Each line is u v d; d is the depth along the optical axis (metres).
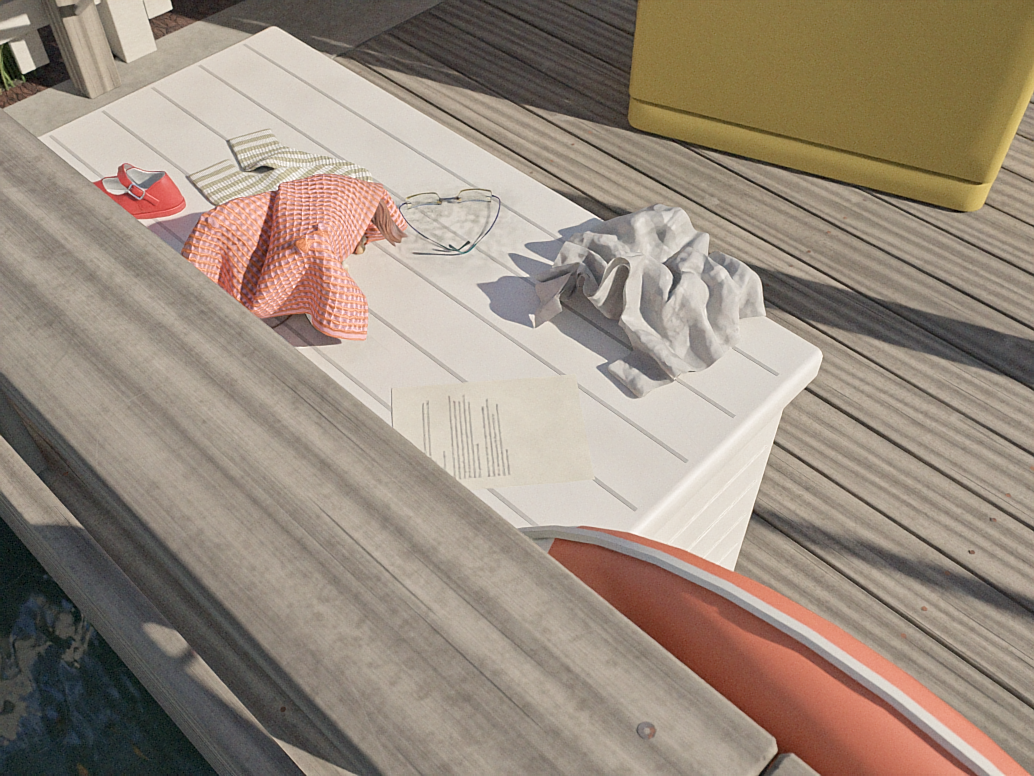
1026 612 1.586
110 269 0.682
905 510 1.711
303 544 0.541
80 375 0.620
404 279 1.268
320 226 1.104
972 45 1.956
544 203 1.365
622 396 1.142
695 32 2.173
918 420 1.838
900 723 0.457
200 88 1.544
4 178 0.746
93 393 0.611
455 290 1.255
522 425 1.114
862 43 2.041
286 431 0.592
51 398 0.608
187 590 1.612
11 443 1.678
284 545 0.541
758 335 1.204
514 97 2.509
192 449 0.583
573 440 1.101
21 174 0.750
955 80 2.016
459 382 1.156
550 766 0.464
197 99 1.525
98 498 1.727
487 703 0.484
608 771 0.463
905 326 1.993
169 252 0.693
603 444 1.098
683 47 2.208
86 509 1.712
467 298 1.245
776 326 1.214
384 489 0.565
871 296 2.050
